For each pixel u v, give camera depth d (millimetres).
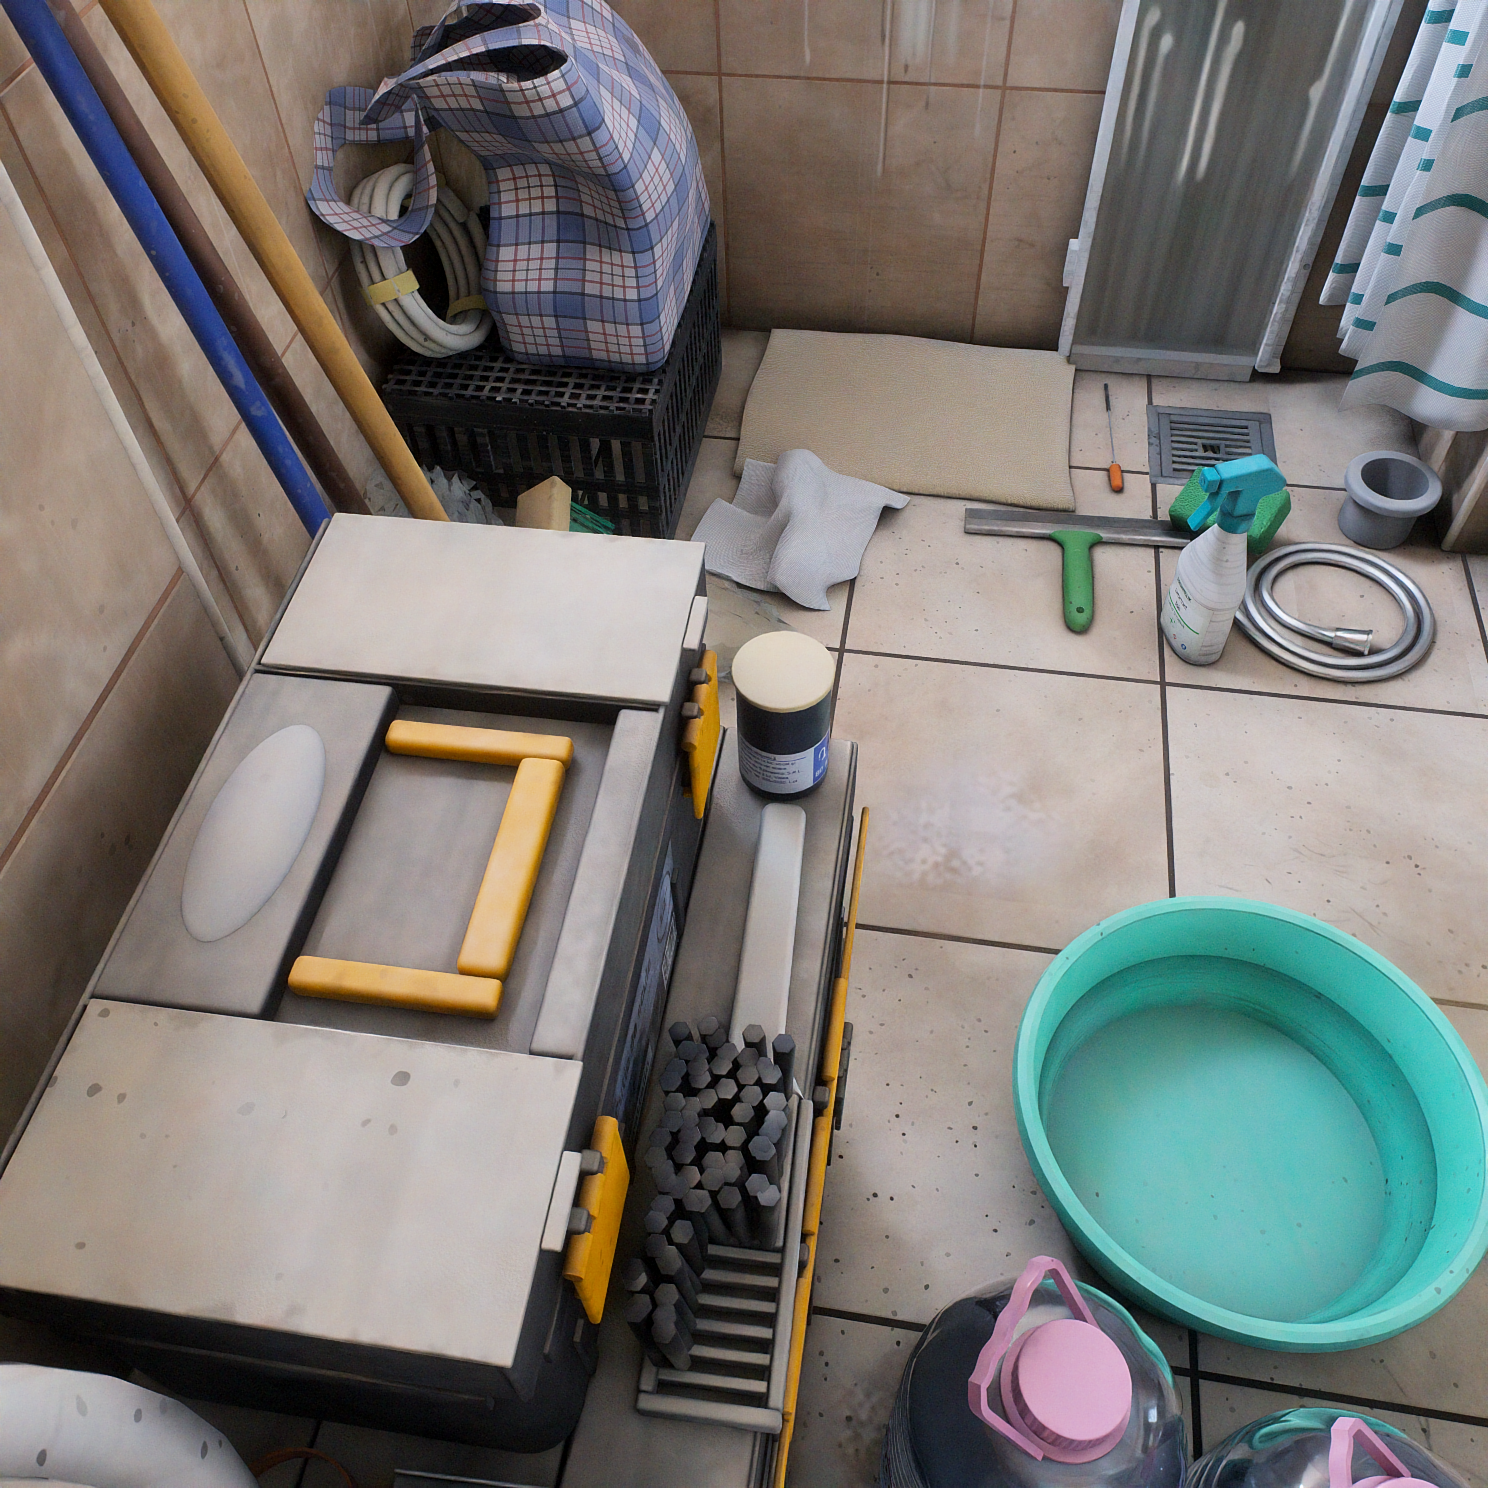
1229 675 1351
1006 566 1460
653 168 1206
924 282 1660
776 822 610
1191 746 1295
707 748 537
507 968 420
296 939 429
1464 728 1299
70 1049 399
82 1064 396
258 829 449
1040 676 1358
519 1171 371
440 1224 363
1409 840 1218
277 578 1220
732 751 654
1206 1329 839
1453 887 1185
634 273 1267
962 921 1179
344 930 440
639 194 1198
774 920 578
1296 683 1342
